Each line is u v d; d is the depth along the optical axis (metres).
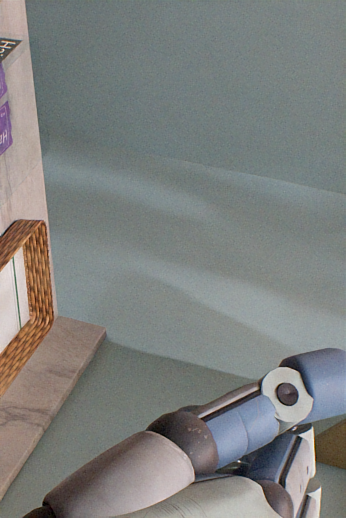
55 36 1.394
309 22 1.201
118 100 1.418
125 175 1.421
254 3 1.220
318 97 1.264
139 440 0.233
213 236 1.304
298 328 1.166
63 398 1.110
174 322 1.196
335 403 0.249
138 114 1.418
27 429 1.075
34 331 1.103
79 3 1.340
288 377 0.247
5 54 0.865
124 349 1.173
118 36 1.347
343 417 1.062
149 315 1.209
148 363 1.152
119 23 1.332
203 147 1.402
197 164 1.424
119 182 1.411
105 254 1.300
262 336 1.163
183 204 1.359
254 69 1.283
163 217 1.343
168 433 0.235
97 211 1.367
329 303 1.191
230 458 0.241
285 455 0.247
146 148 1.450
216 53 1.294
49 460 1.066
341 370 0.249
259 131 1.342
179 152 1.428
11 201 1.015
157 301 1.225
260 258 1.263
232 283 1.234
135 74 1.375
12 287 1.053
